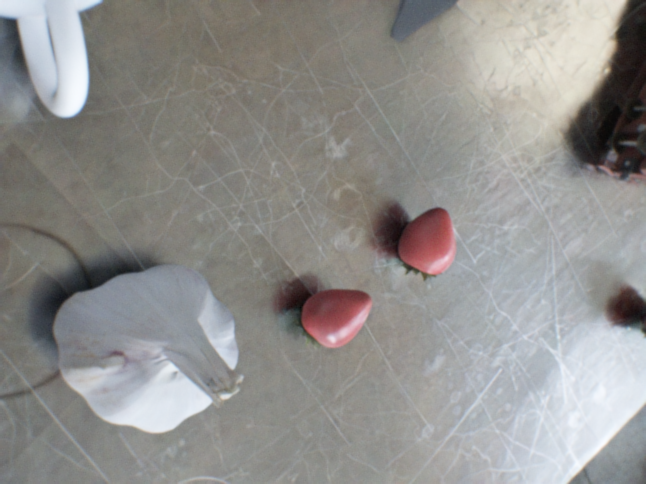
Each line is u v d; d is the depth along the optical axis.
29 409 0.306
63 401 0.312
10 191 0.294
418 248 0.363
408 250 0.366
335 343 0.346
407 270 0.373
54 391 0.310
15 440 0.305
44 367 0.307
